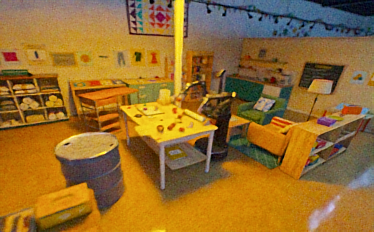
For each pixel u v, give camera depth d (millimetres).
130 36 4896
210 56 6262
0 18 3585
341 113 3313
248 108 4730
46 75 4112
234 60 7116
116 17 4558
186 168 3013
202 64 6075
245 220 2150
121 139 3833
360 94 4557
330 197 2532
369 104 4464
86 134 2368
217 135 3319
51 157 3162
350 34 10934
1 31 3663
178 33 2874
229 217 2180
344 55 4636
